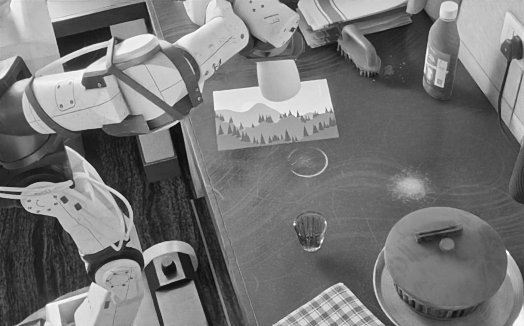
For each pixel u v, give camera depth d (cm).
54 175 164.4
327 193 178.4
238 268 166.6
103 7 229.9
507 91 183.5
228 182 182.5
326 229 171.8
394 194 177.0
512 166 180.1
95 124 115.3
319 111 195.7
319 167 183.7
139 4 230.8
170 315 232.3
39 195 159.0
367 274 163.5
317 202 176.9
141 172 296.0
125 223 191.1
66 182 166.1
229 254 169.1
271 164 185.3
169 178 293.1
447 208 161.0
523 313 155.1
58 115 116.1
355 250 167.6
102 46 115.1
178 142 305.0
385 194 177.1
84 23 230.2
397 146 186.4
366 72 204.1
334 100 198.1
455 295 147.0
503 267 150.7
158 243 273.7
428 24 215.2
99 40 283.1
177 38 218.3
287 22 125.6
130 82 110.7
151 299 239.0
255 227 173.4
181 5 228.1
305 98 199.1
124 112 114.2
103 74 110.1
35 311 258.7
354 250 167.7
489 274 149.3
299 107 197.1
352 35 201.9
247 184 181.7
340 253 167.4
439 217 158.5
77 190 177.6
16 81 125.1
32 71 134.4
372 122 192.2
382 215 173.3
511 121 185.4
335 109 195.9
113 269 188.1
